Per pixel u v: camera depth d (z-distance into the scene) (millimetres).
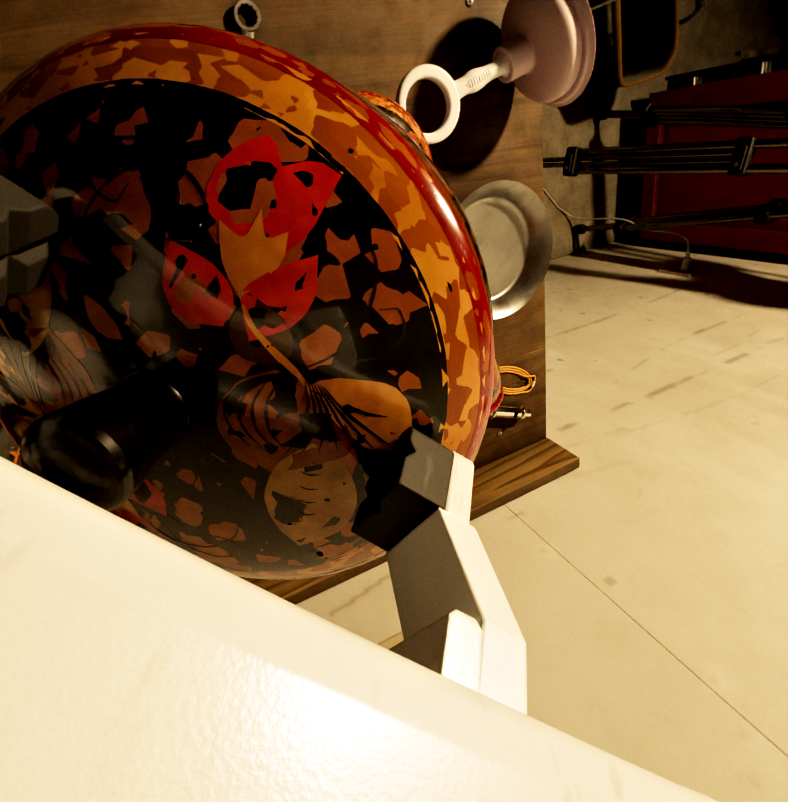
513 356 635
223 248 79
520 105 506
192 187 78
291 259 80
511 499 636
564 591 508
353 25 410
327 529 108
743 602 463
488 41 465
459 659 61
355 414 91
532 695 418
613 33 1240
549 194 1623
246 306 82
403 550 85
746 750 354
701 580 492
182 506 104
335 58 414
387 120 93
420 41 438
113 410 73
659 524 568
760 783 334
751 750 354
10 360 96
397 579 85
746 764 346
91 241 81
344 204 79
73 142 79
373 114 80
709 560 512
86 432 67
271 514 103
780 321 1002
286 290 81
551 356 1024
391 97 446
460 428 99
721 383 823
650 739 373
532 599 505
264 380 86
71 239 82
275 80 77
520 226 550
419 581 80
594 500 622
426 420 95
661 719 384
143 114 77
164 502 104
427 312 87
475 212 518
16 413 105
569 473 677
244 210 78
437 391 93
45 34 327
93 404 72
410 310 86
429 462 85
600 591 501
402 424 94
